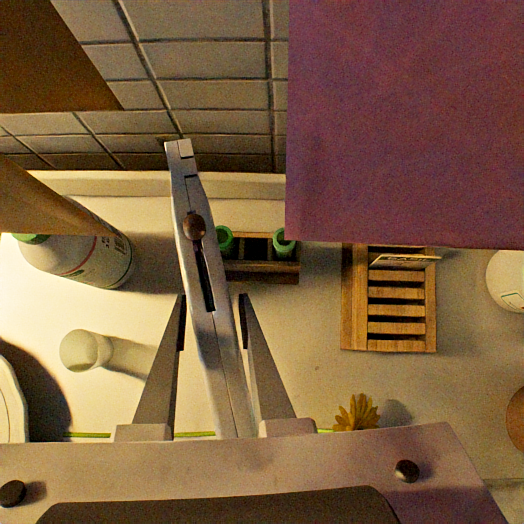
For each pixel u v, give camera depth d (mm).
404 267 457
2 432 444
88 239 381
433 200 130
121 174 473
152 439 120
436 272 497
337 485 97
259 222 518
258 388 147
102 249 412
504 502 440
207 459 101
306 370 481
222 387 186
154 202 528
